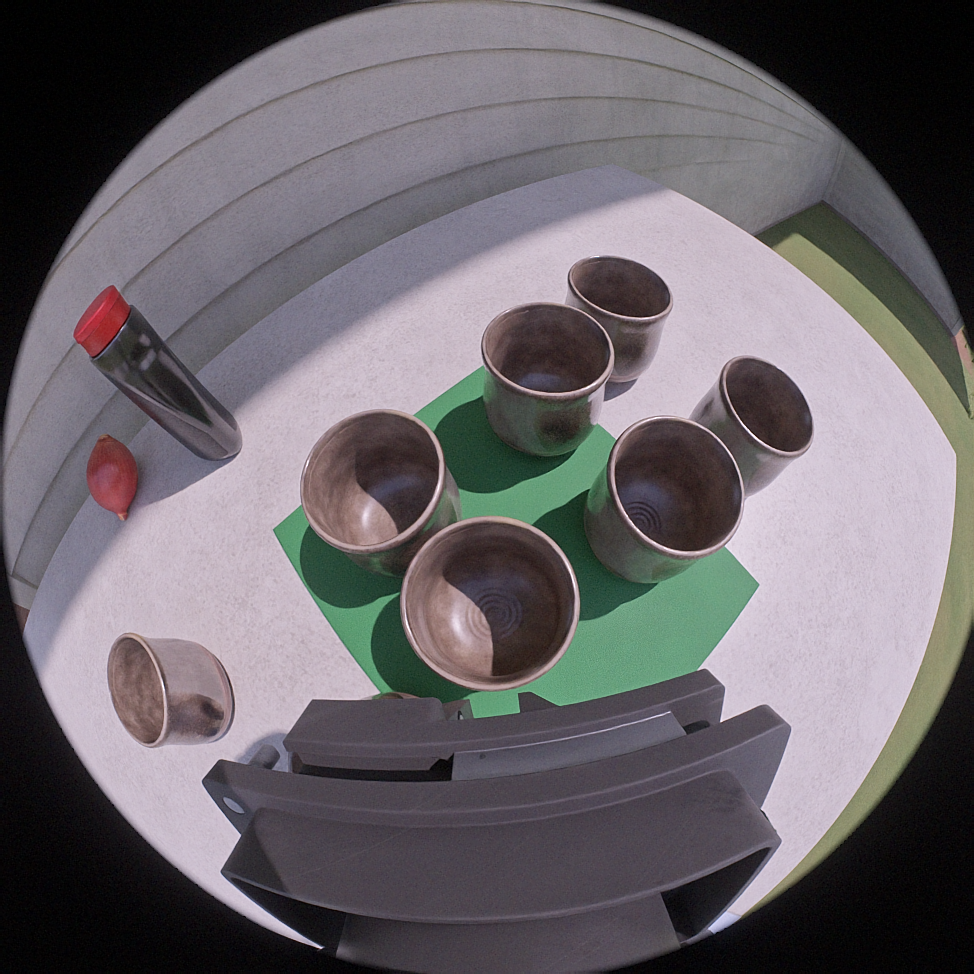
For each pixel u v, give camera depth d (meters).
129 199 0.186
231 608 0.257
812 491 0.278
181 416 0.236
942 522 0.249
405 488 0.278
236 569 0.270
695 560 0.193
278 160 0.301
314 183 0.368
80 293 0.208
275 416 0.325
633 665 0.234
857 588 0.239
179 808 0.173
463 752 0.058
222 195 0.286
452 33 0.244
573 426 0.246
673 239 0.425
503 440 0.277
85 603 0.250
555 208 0.452
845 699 0.201
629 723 0.059
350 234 0.477
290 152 0.302
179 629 0.248
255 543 0.278
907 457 0.288
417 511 0.273
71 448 0.313
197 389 0.244
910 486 0.273
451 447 0.301
